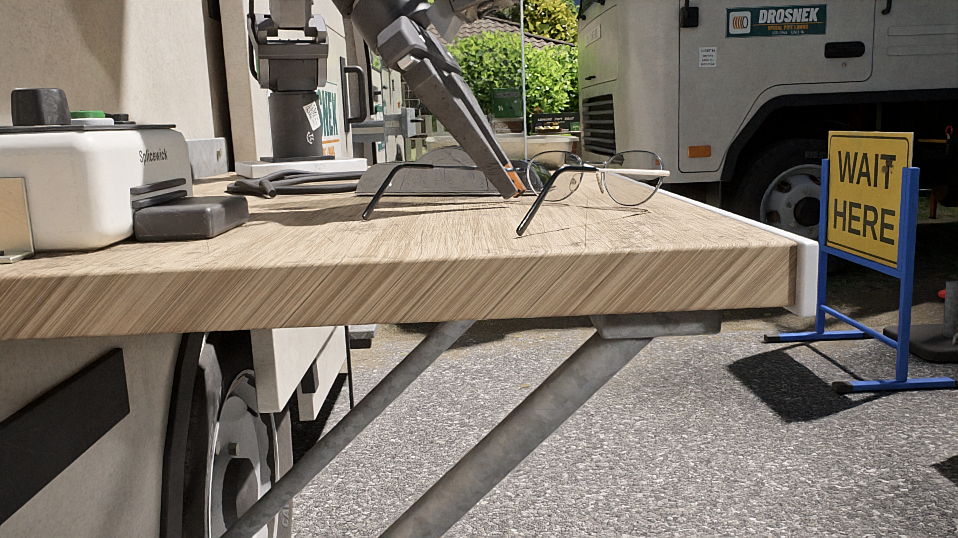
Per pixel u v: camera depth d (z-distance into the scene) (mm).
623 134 4501
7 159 397
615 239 385
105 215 411
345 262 356
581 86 5858
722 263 359
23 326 357
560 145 955
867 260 2876
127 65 866
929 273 4544
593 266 357
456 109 529
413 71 517
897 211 2683
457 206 566
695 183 4945
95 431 743
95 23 794
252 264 356
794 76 4184
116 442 801
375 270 356
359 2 550
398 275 356
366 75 3087
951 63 4190
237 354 1310
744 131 4221
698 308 363
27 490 627
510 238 402
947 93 4209
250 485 1355
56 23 717
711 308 363
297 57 999
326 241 417
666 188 4270
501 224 458
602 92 4926
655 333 395
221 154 1134
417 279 357
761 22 4130
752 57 4161
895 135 2675
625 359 408
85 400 726
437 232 435
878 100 4208
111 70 826
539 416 411
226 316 358
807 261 354
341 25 2114
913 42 4166
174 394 951
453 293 358
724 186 4953
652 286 360
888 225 2744
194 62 1084
